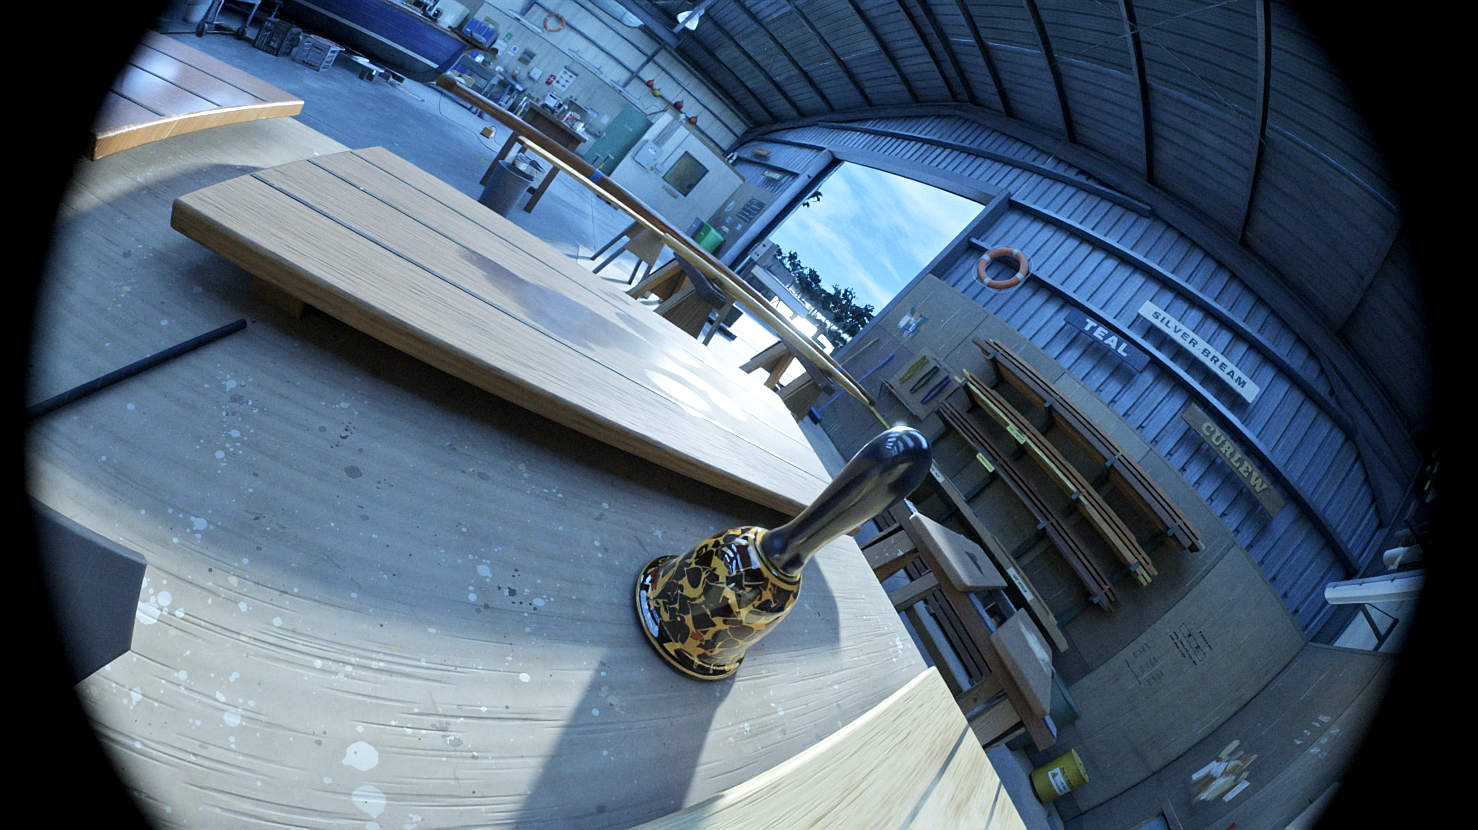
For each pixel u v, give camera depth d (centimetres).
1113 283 297.4
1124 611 201.9
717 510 29.8
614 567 18.7
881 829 11.0
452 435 16.6
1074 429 253.3
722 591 16.0
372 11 171.1
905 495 14.7
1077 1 160.8
